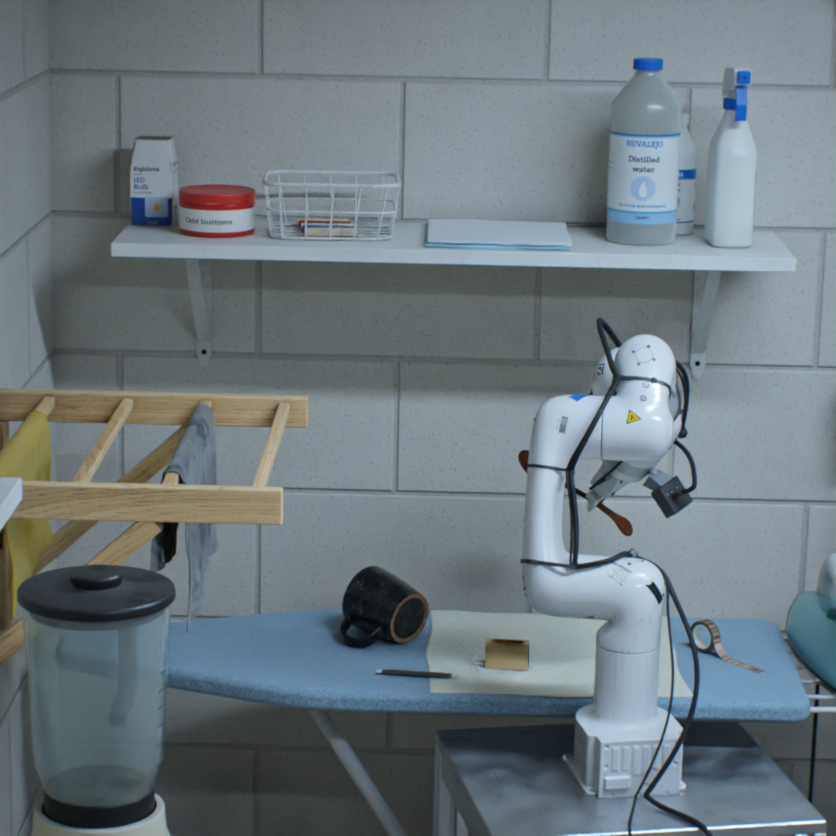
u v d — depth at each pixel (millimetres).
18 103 3155
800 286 3442
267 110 3397
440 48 3371
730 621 3404
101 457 2770
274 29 3369
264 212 3432
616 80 3377
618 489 3296
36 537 2856
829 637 3206
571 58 3371
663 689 3119
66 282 3462
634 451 2952
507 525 3536
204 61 3382
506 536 3540
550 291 3451
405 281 3452
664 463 3509
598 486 3286
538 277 3446
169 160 3329
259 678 3131
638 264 3197
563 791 2957
